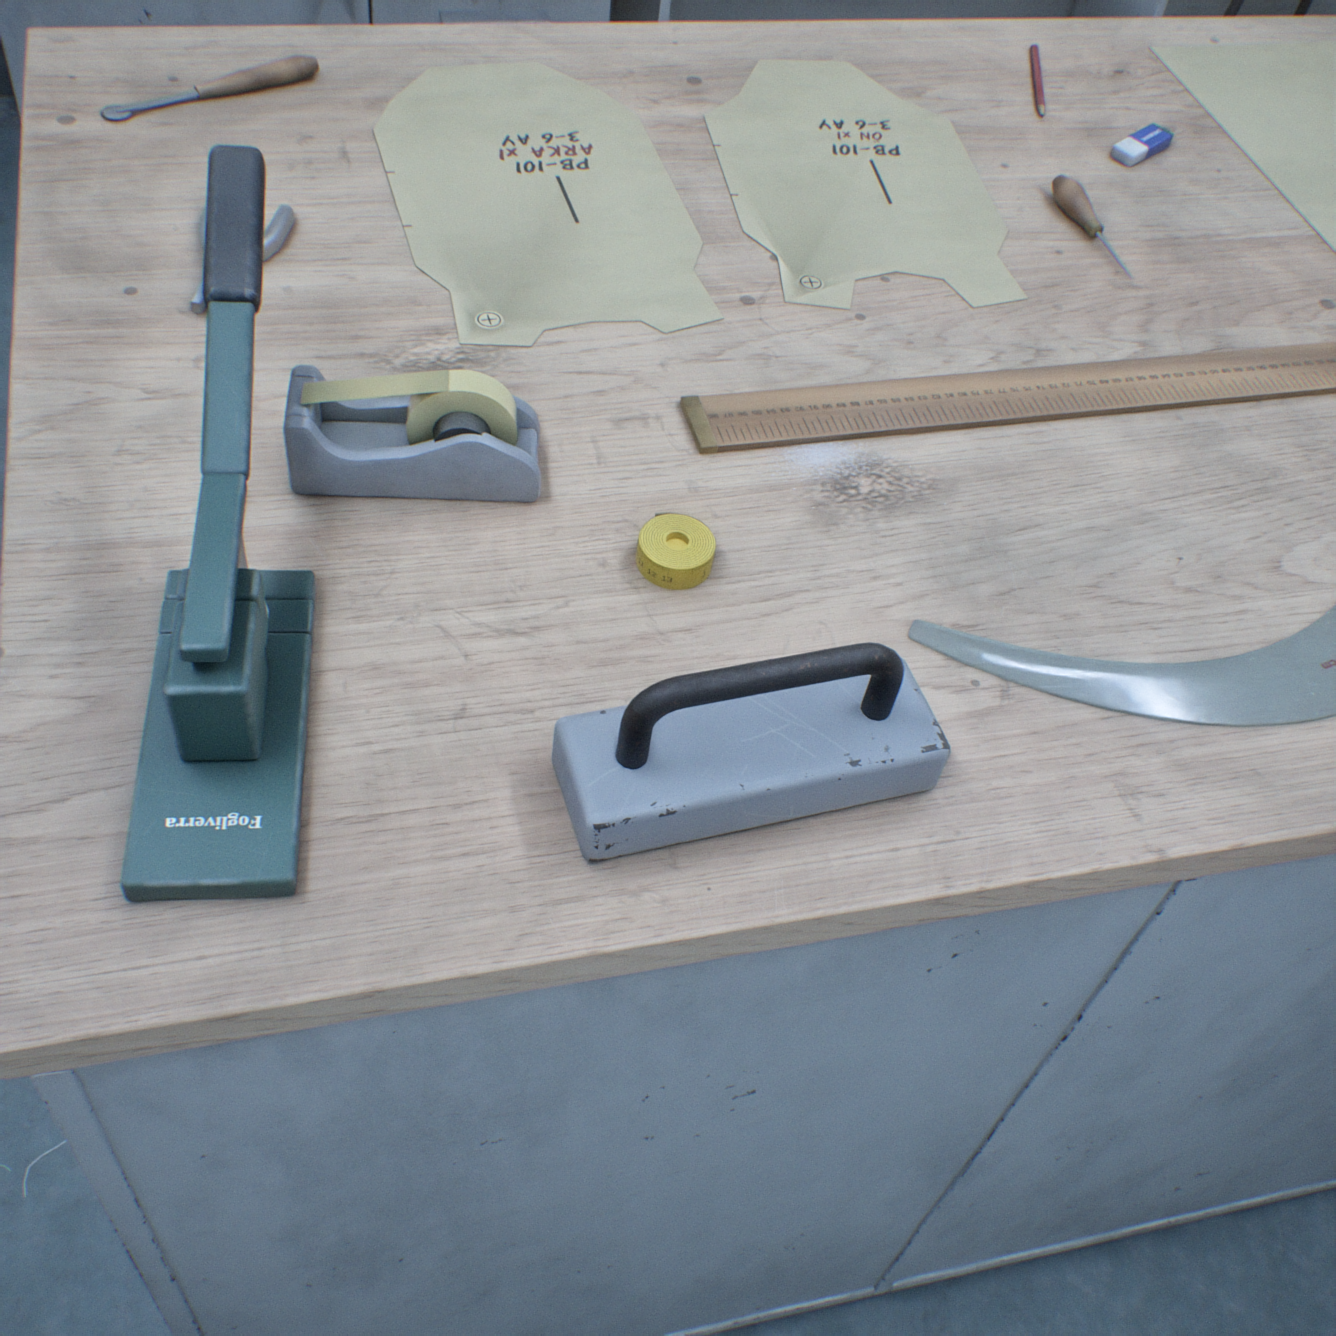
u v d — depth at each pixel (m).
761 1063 0.882
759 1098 0.929
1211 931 0.892
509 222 1.078
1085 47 1.362
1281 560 0.942
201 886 0.690
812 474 0.943
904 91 1.271
